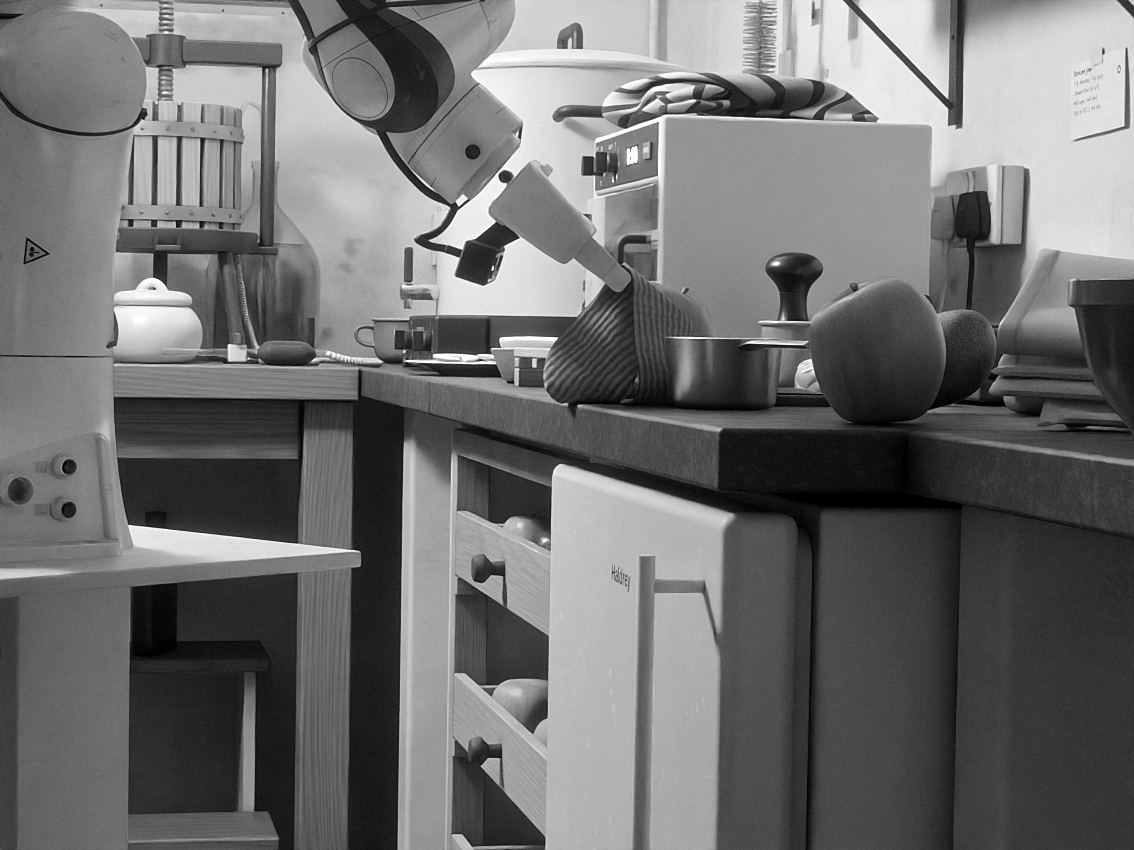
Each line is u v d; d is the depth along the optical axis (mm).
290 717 3827
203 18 3756
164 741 3790
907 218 2529
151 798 3787
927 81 2696
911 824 1506
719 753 1484
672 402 1850
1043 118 2475
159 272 3610
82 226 1679
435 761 3227
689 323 1897
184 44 3473
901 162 2525
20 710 1672
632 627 1709
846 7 3108
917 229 2531
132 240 3364
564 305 3043
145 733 3784
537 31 3866
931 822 1509
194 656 3534
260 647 3646
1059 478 1246
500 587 2470
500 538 2473
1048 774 1433
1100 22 2334
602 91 3037
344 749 3302
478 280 1835
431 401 2621
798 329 2233
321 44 1739
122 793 1742
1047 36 2467
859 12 2677
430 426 3207
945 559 1504
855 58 3073
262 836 3363
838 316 1534
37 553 1638
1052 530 1427
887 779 1502
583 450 1840
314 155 3799
